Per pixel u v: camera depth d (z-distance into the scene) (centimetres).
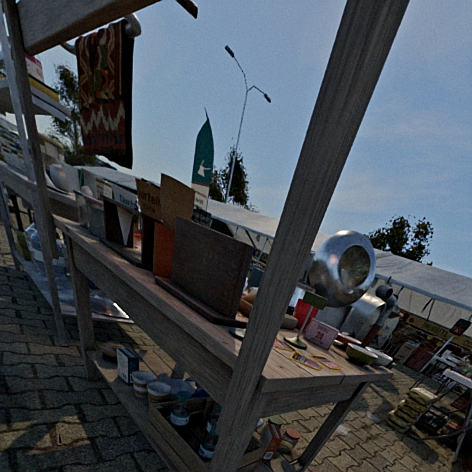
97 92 58.7
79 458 89.1
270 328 27.8
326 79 17.8
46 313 169.5
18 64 62.9
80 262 87.5
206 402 93.5
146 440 108.1
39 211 104.2
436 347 738.5
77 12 41.4
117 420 111.6
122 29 48.5
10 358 118.8
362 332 425.1
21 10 57.2
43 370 120.6
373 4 15.2
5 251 242.8
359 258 328.4
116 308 161.6
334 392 69.2
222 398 47.9
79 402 112.0
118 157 64.8
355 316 432.1
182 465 73.7
